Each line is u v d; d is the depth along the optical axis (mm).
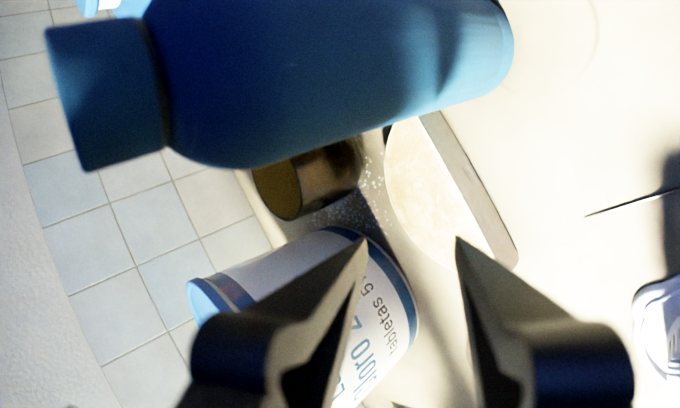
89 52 65
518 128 204
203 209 506
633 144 155
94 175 436
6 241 354
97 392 351
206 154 95
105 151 75
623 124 156
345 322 107
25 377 315
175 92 80
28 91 418
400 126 242
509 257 225
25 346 327
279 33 80
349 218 369
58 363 340
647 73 139
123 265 418
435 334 330
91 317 374
